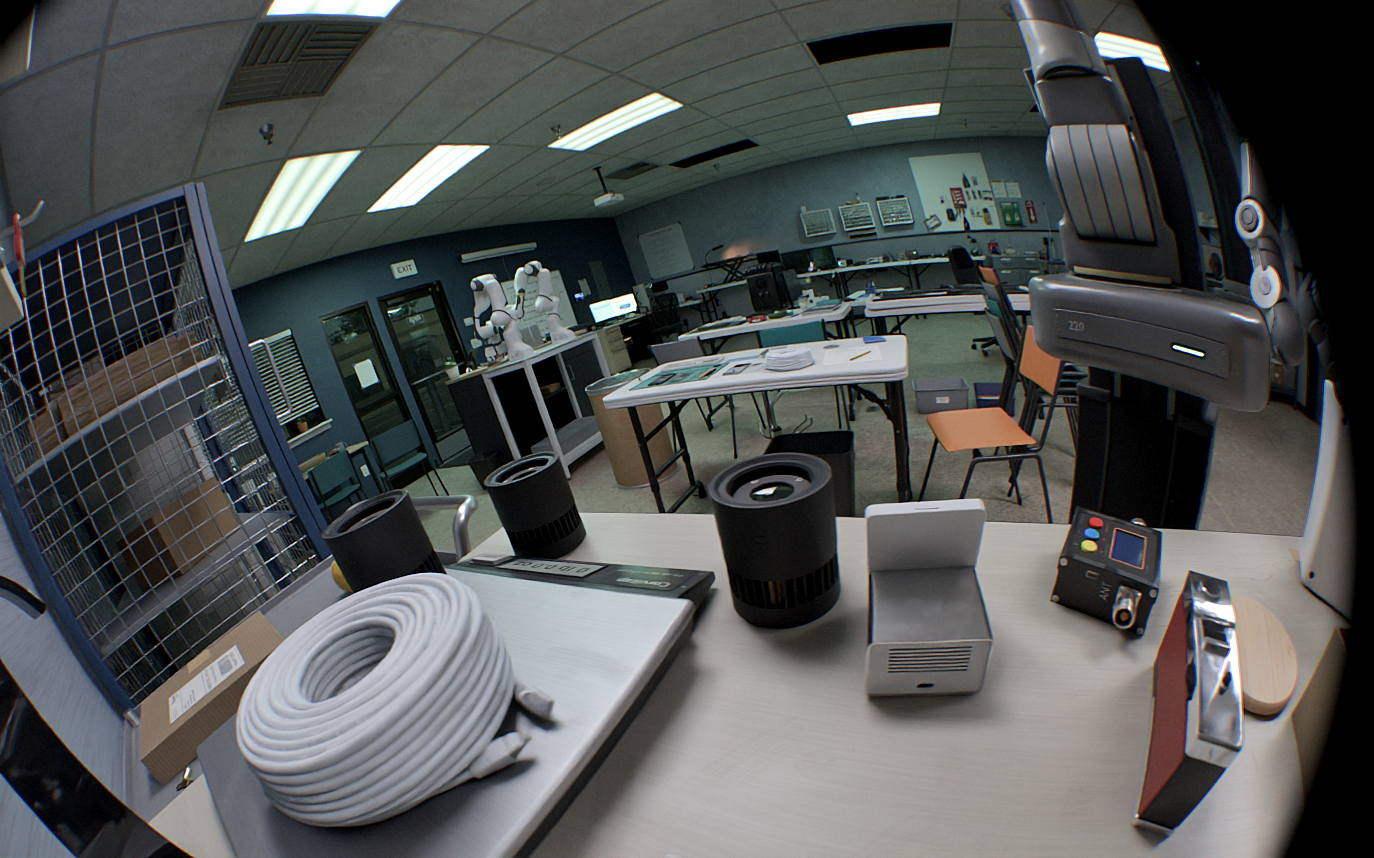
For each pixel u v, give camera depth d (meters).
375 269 4.670
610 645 0.270
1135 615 0.147
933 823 0.145
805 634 0.281
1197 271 0.136
